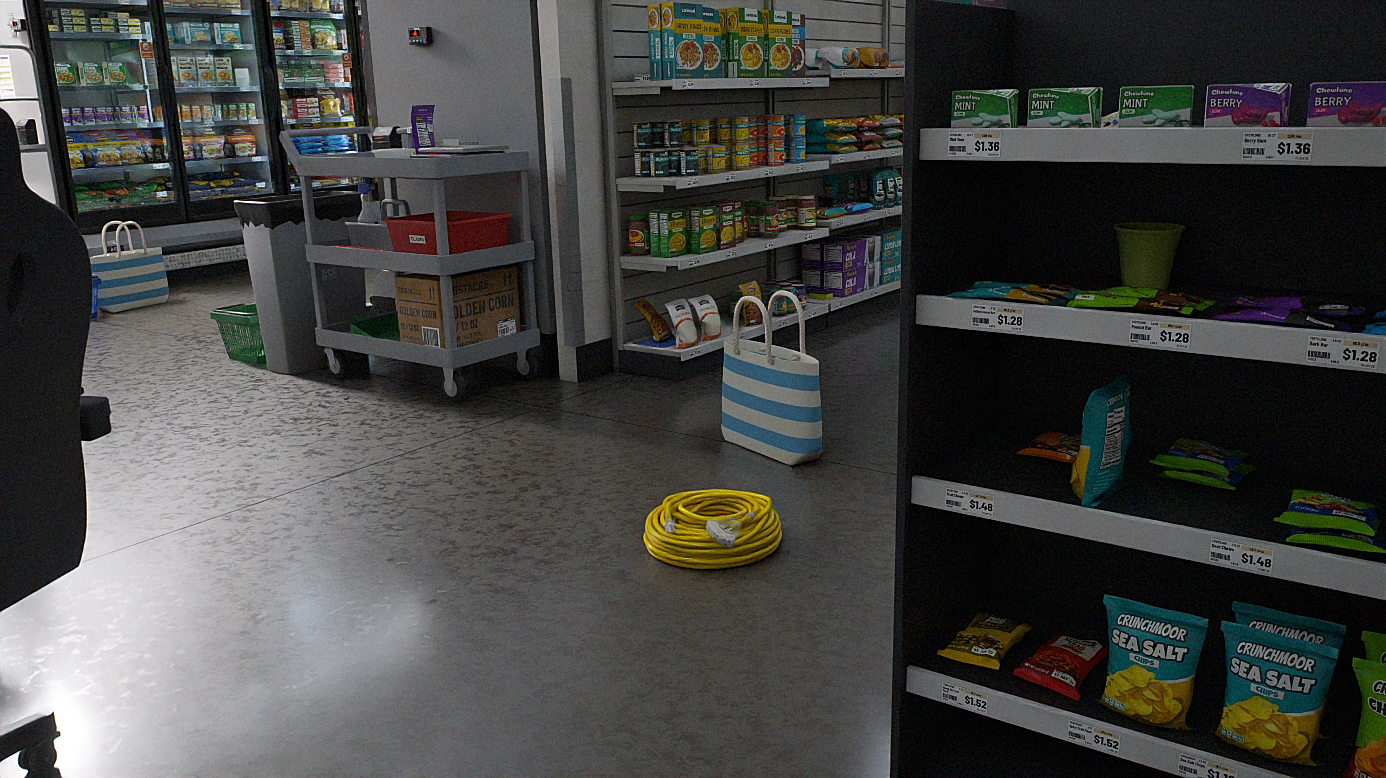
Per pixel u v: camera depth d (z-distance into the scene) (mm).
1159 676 1462
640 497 3264
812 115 5747
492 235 4420
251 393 4589
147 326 6102
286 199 4981
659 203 4824
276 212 4661
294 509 3247
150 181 8025
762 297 5214
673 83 4260
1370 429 1493
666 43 4295
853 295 5663
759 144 5021
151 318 6336
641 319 4840
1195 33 1513
